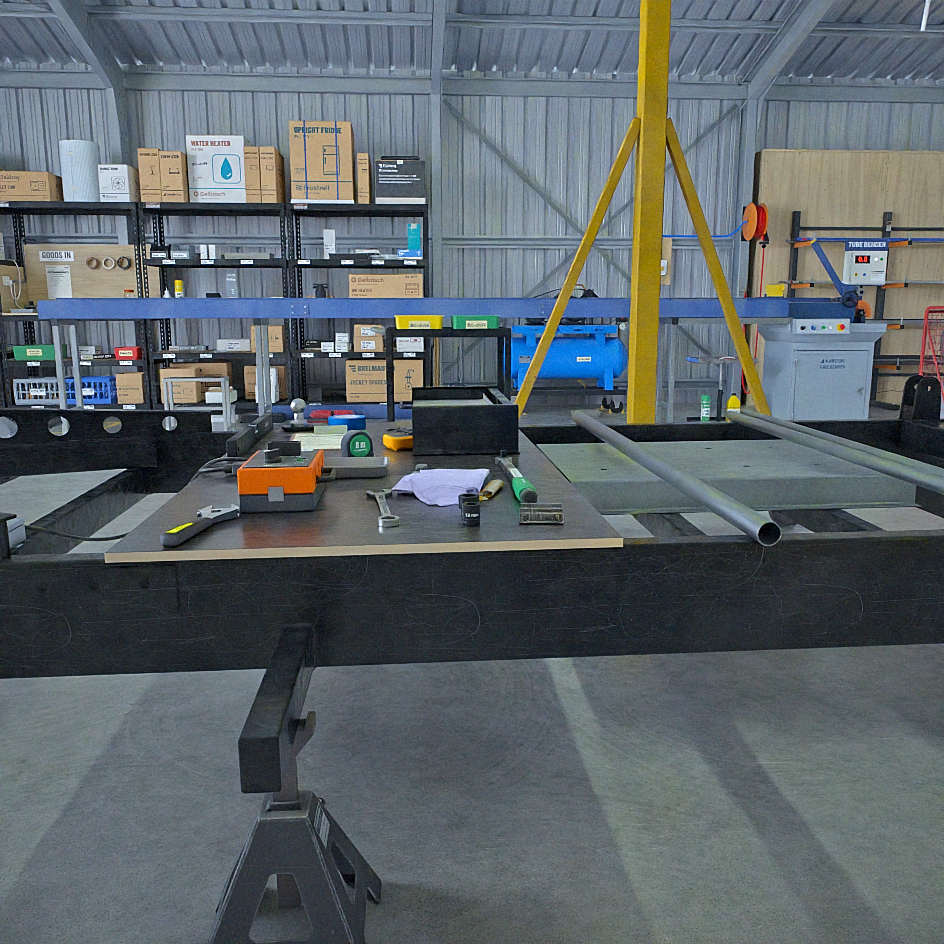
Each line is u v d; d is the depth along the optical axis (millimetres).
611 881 1462
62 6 6410
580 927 1354
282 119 7977
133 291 7528
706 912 1387
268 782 1076
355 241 8226
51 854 1536
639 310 3564
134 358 7449
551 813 1659
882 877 1471
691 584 1473
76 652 1416
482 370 8582
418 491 1742
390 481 1914
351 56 7773
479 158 8175
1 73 7724
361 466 1937
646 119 3421
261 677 2272
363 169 7288
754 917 1375
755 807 1678
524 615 1462
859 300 6716
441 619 1452
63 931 1346
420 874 1481
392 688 2205
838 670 2311
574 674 2288
